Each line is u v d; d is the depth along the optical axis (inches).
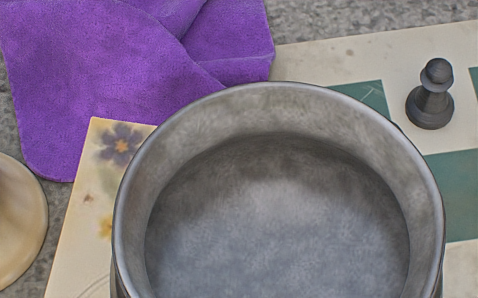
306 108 15.57
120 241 14.32
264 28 23.33
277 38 23.81
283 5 24.23
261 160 17.38
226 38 23.54
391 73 23.32
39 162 22.24
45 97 22.77
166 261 16.95
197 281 16.99
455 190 21.97
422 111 22.42
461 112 22.84
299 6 24.21
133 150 18.91
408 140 15.01
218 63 22.55
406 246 16.71
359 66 23.42
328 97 15.38
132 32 22.20
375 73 23.33
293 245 17.31
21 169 21.99
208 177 17.29
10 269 21.00
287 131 16.04
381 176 15.56
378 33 23.82
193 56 23.50
